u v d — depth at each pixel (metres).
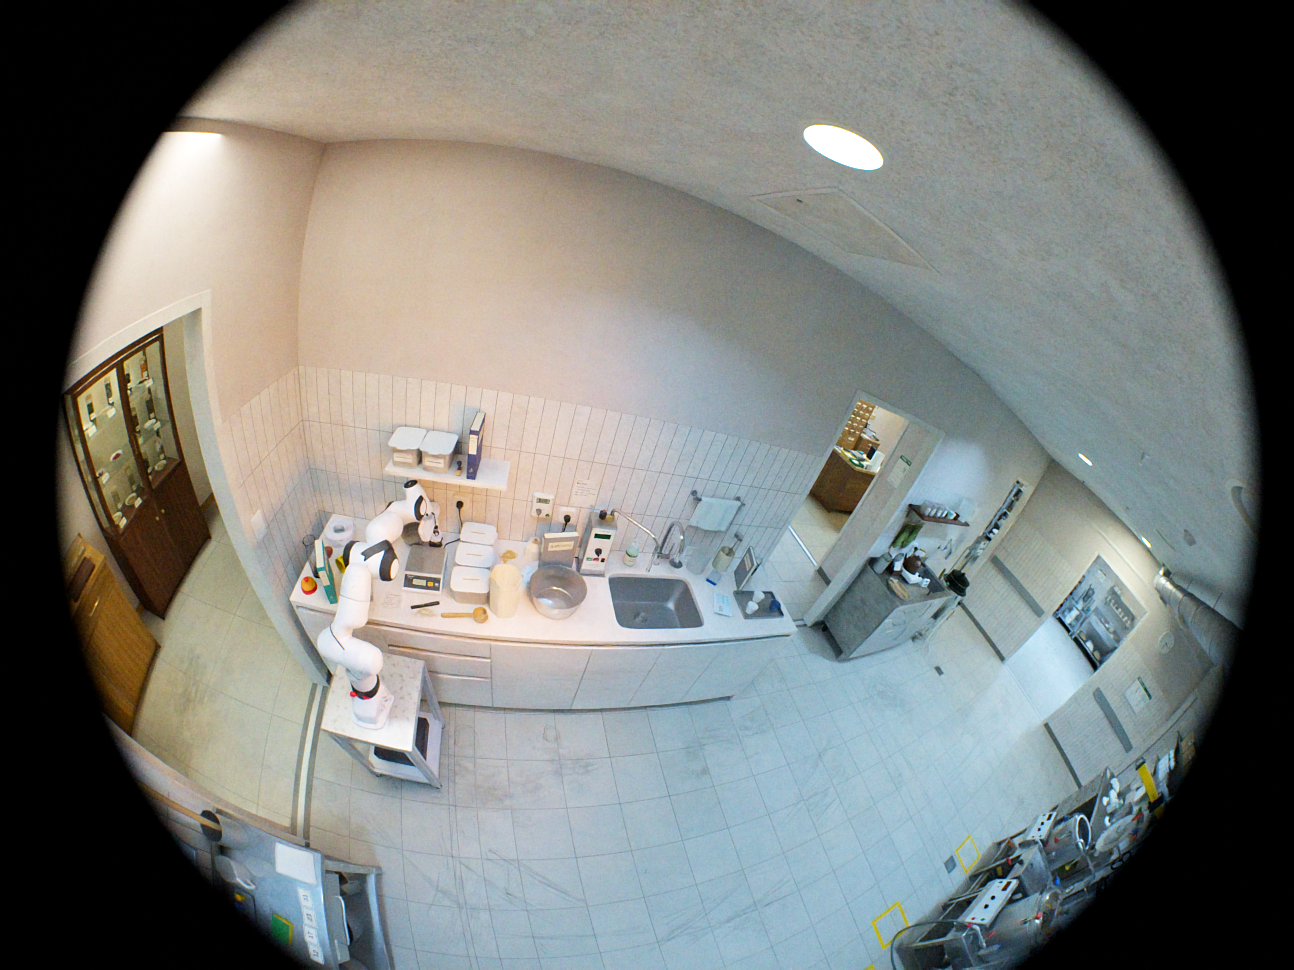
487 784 1.448
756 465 2.012
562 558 1.811
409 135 0.737
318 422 1.262
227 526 0.784
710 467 1.945
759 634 1.897
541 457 1.683
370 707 0.937
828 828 1.614
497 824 1.274
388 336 1.191
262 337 0.785
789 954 0.801
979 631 4.031
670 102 0.464
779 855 1.436
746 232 1.311
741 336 1.577
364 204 0.862
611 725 2.026
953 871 1.134
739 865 1.365
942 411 2.162
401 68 0.289
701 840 1.488
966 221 0.417
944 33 0.083
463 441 1.537
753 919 1.042
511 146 0.920
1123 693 1.491
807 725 2.354
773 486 2.131
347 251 0.939
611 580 1.991
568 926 0.881
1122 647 1.763
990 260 0.488
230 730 0.783
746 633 1.877
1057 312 0.443
